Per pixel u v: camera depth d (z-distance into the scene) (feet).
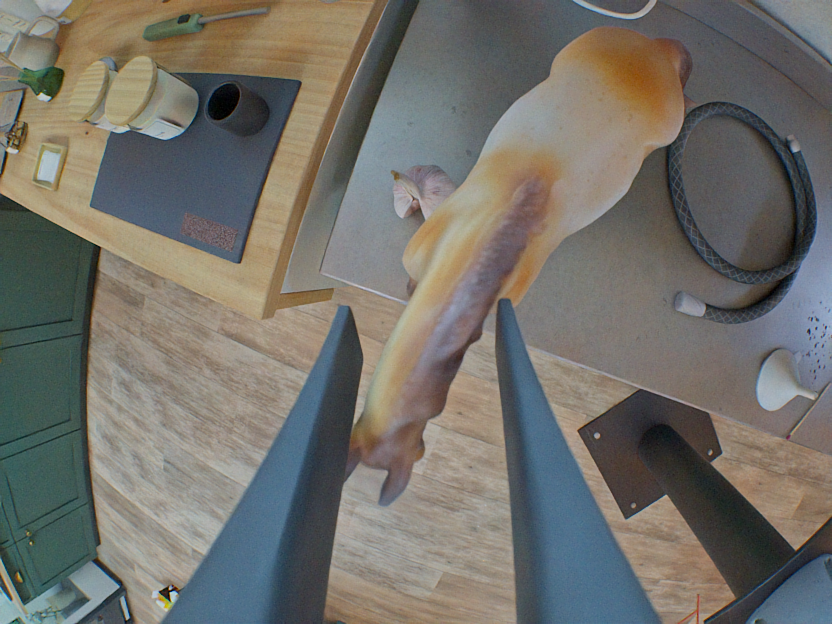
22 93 1.532
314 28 1.195
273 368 4.582
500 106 1.182
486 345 4.133
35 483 4.019
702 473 2.622
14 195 1.626
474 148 1.210
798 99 0.929
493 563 4.331
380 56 1.399
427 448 4.338
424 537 4.449
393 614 4.660
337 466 0.275
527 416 0.233
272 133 1.226
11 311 3.395
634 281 1.157
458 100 1.203
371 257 1.296
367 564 4.631
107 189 1.388
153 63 0.956
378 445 0.301
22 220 3.233
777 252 1.035
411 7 1.441
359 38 1.184
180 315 4.782
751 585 1.358
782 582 1.077
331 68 1.198
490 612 4.406
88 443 5.526
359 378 0.360
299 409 0.254
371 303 4.305
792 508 3.491
